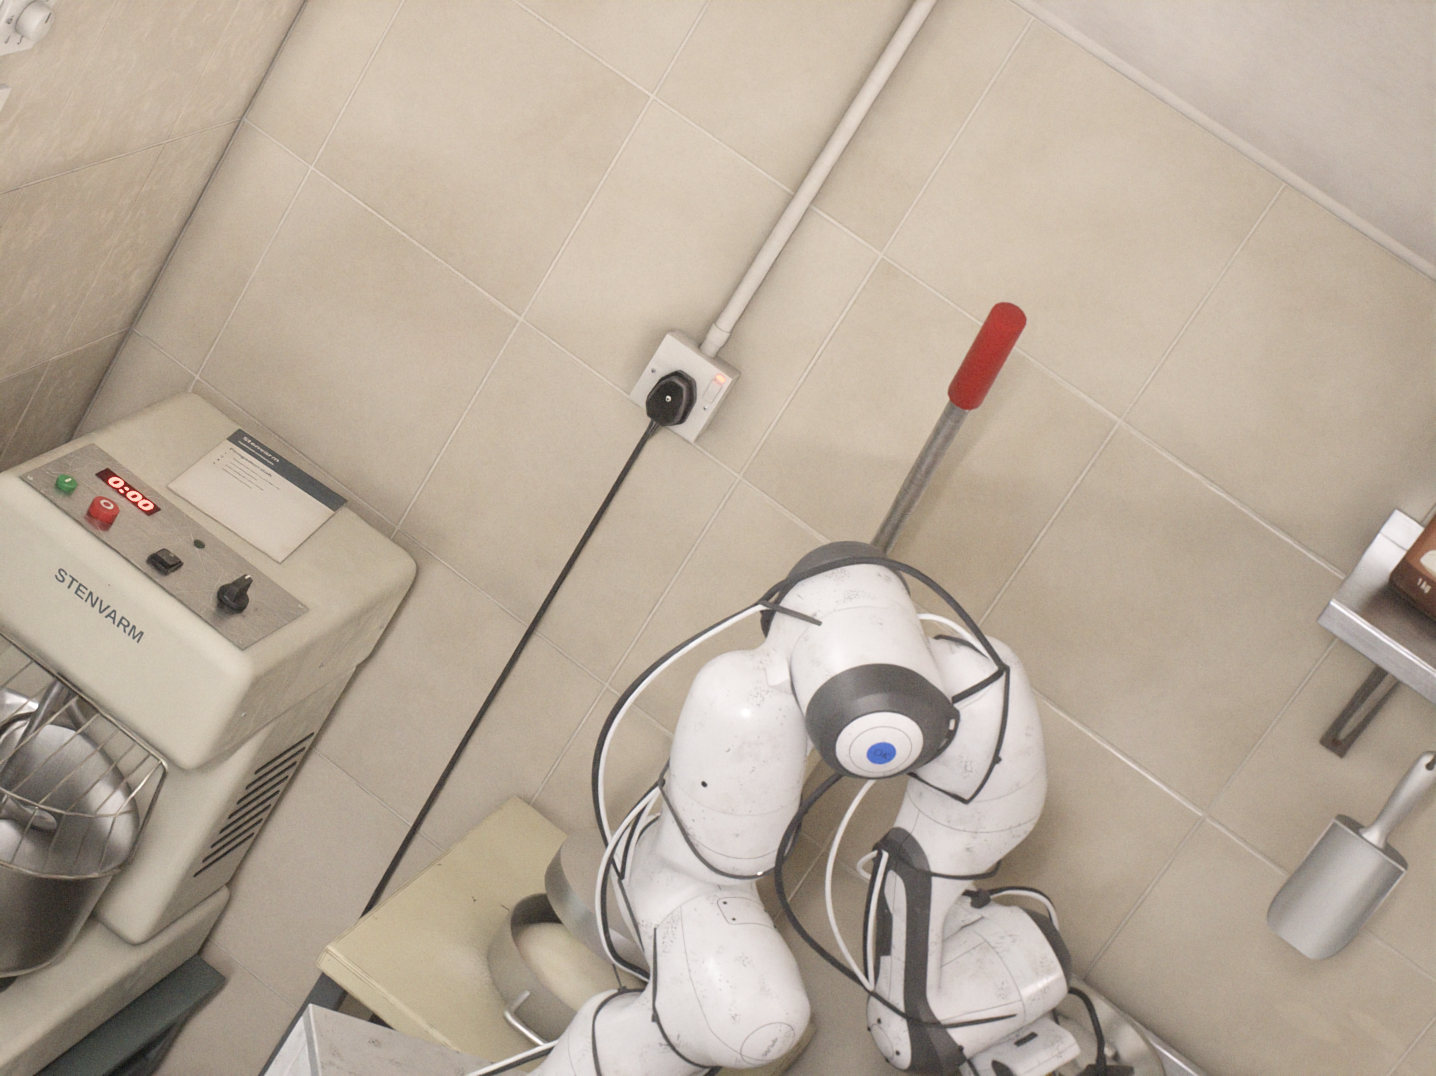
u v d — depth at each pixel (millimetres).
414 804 3984
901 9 3531
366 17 3807
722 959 2824
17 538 3526
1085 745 3603
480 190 3787
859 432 3645
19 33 3133
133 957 3803
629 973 3422
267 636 3501
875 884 2835
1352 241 3374
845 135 3564
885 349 3614
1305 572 3462
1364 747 3471
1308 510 3447
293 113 3872
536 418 3813
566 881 3448
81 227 3690
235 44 3738
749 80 3621
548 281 3773
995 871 2809
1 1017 3606
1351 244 3375
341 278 3888
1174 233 3452
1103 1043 2976
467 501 3873
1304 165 3386
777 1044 2815
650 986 2883
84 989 3713
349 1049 3124
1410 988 3500
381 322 3876
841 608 2702
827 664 2670
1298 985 3552
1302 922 3277
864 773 2663
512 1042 3433
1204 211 3434
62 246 3678
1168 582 3527
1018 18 3479
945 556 3630
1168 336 3476
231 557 3597
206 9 3603
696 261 3689
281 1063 3165
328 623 3602
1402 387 3381
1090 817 3617
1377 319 3379
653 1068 2897
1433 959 3483
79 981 3719
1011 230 3526
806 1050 3822
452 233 3813
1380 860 3244
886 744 2637
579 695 3859
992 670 2704
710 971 2823
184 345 3998
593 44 3692
